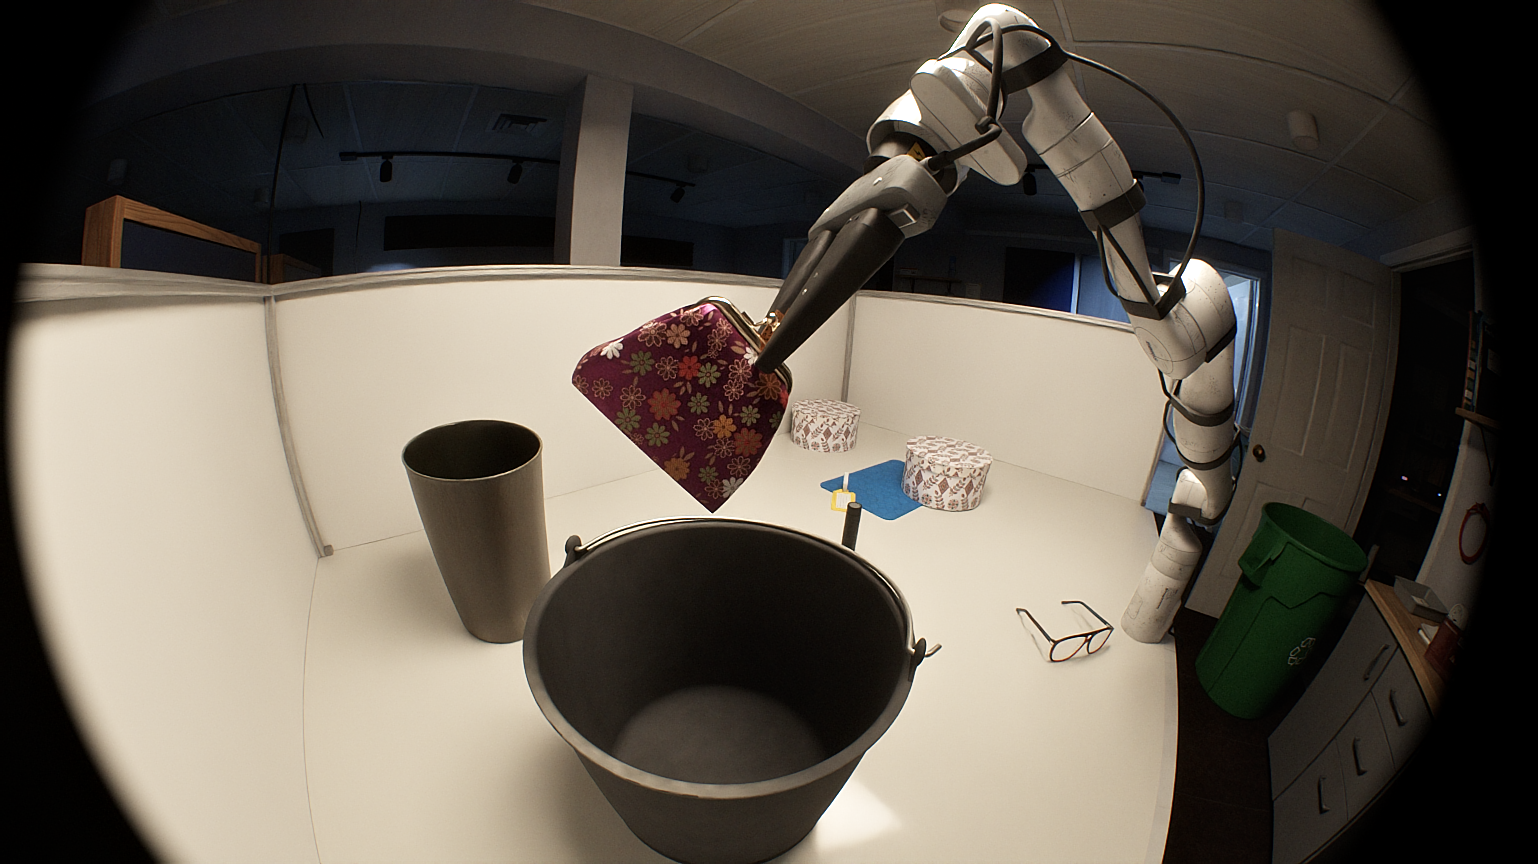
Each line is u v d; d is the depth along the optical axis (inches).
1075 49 29.53
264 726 5.84
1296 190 24.76
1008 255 119.04
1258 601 27.30
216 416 9.39
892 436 63.93
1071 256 103.61
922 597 27.08
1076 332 44.29
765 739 16.04
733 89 54.22
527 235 139.91
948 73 6.76
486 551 17.44
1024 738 14.54
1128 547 30.49
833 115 68.32
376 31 19.83
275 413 17.84
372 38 19.94
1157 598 18.11
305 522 20.46
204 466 7.79
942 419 60.42
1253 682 23.33
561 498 38.63
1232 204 44.24
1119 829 7.51
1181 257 77.64
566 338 36.51
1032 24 7.76
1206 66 18.42
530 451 23.09
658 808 7.07
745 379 9.57
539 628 10.25
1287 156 20.21
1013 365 51.41
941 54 41.67
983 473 39.14
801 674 16.92
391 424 26.22
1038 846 8.54
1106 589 25.15
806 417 55.61
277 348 17.67
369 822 6.66
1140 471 39.75
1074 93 8.57
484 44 29.28
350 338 22.44
